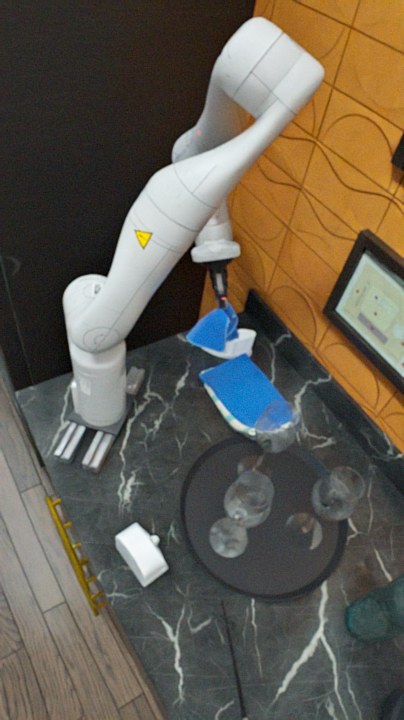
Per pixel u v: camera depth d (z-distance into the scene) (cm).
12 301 108.4
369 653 75.9
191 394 105.0
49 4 66.9
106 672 140.1
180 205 56.7
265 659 73.4
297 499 92.1
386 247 79.0
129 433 96.4
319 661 74.2
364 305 88.2
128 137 91.9
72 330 68.8
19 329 116.6
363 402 99.3
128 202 103.6
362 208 81.9
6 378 180.2
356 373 98.0
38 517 168.7
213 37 85.0
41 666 138.1
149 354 110.5
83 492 87.1
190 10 78.7
